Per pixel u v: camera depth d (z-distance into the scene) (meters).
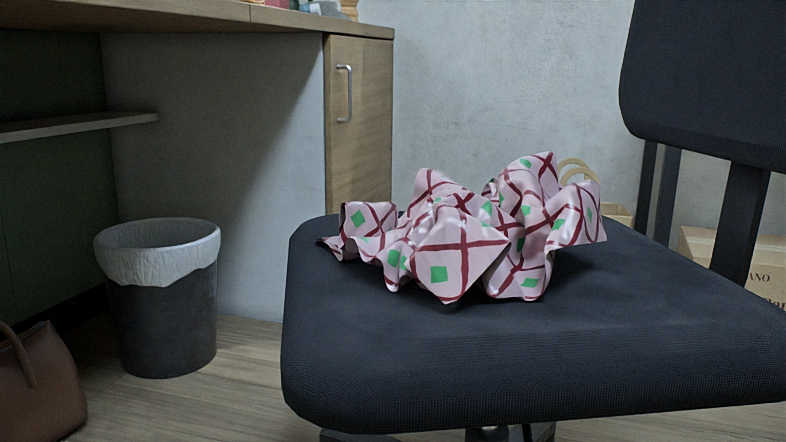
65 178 1.405
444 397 0.402
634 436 1.080
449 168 1.797
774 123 0.521
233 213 1.481
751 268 1.296
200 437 1.060
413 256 0.484
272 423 1.105
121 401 1.166
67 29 1.276
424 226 0.527
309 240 0.673
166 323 1.211
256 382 1.244
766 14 0.539
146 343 1.218
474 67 1.701
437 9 1.690
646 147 1.569
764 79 0.536
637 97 0.741
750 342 0.446
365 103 1.556
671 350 0.434
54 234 1.389
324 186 1.393
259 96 1.382
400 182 1.853
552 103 1.665
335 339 0.437
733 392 0.437
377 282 0.538
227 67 1.386
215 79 1.403
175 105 1.452
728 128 0.578
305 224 0.744
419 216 0.532
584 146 1.669
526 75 1.666
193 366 1.274
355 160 1.522
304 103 1.354
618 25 1.568
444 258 0.477
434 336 0.435
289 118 1.374
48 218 1.368
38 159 1.328
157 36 1.419
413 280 0.544
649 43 0.723
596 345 0.435
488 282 0.479
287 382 0.429
